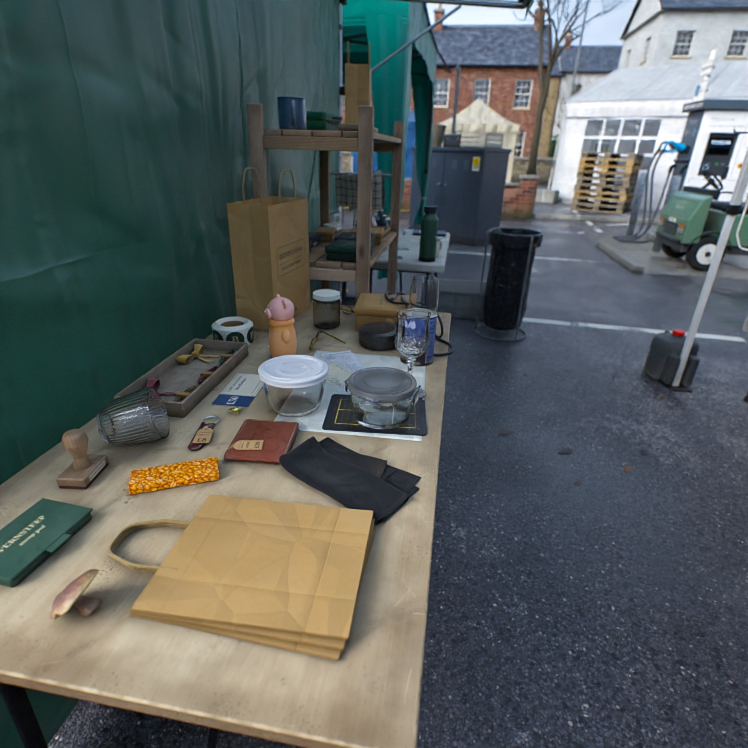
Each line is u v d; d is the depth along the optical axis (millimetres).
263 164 1369
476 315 3823
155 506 640
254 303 1247
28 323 844
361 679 438
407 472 720
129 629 477
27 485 671
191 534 575
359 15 3018
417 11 3413
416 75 5688
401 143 1943
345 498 645
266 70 1709
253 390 949
